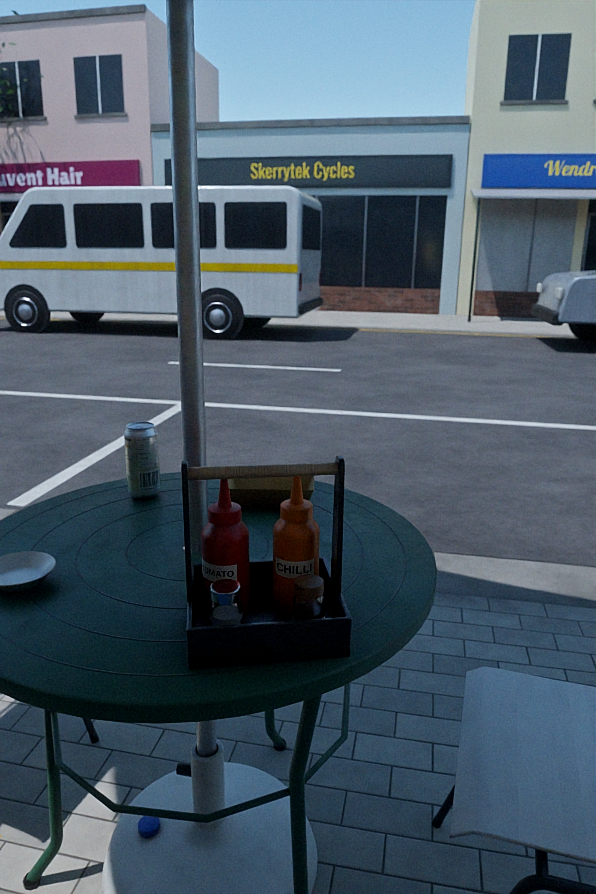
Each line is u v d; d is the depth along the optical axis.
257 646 0.758
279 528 0.840
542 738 1.030
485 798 0.912
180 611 0.878
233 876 1.160
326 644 0.771
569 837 0.849
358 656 0.784
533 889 0.814
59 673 0.742
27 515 1.190
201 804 1.206
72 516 1.189
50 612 0.869
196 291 0.942
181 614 0.871
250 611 0.870
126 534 1.117
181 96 0.859
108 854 1.229
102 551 1.051
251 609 0.875
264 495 1.225
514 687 1.154
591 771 0.962
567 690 1.148
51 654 0.778
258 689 0.722
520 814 0.885
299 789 0.947
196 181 0.902
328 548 1.075
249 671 0.753
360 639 0.819
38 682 0.726
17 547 1.060
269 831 1.256
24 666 0.754
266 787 1.371
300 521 0.831
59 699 0.709
